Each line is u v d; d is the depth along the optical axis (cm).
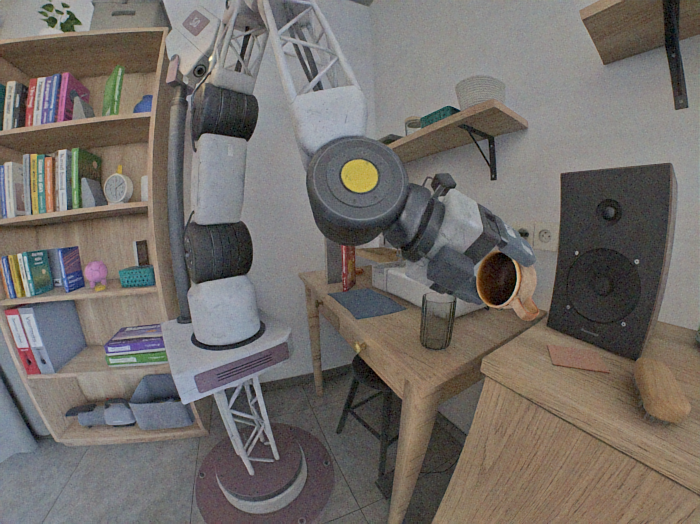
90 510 35.9
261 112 102.3
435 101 83.7
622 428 11.0
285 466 62.4
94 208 56.0
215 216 48.5
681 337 18.7
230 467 58.8
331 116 19.7
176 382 36.8
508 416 22.9
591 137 36.9
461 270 19.2
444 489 61.1
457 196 20.5
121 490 46.9
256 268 114.0
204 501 50.8
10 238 46.2
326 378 139.1
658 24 14.8
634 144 28.5
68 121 45.7
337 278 92.7
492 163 65.8
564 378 19.6
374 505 58.2
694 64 14.5
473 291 25.2
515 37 45.9
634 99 25.9
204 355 45.3
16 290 45.2
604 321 22.6
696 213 20.1
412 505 56.8
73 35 37.7
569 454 14.9
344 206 18.3
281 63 20.5
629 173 18.1
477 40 57.7
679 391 9.2
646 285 17.2
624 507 8.8
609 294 22.9
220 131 42.8
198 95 38.3
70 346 63.9
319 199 18.2
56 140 51.1
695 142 18.2
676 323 23.7
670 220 14.3
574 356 22.7
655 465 7.8
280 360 55.8
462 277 19.7
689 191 20.7
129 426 70.9
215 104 38.1
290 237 119.1
